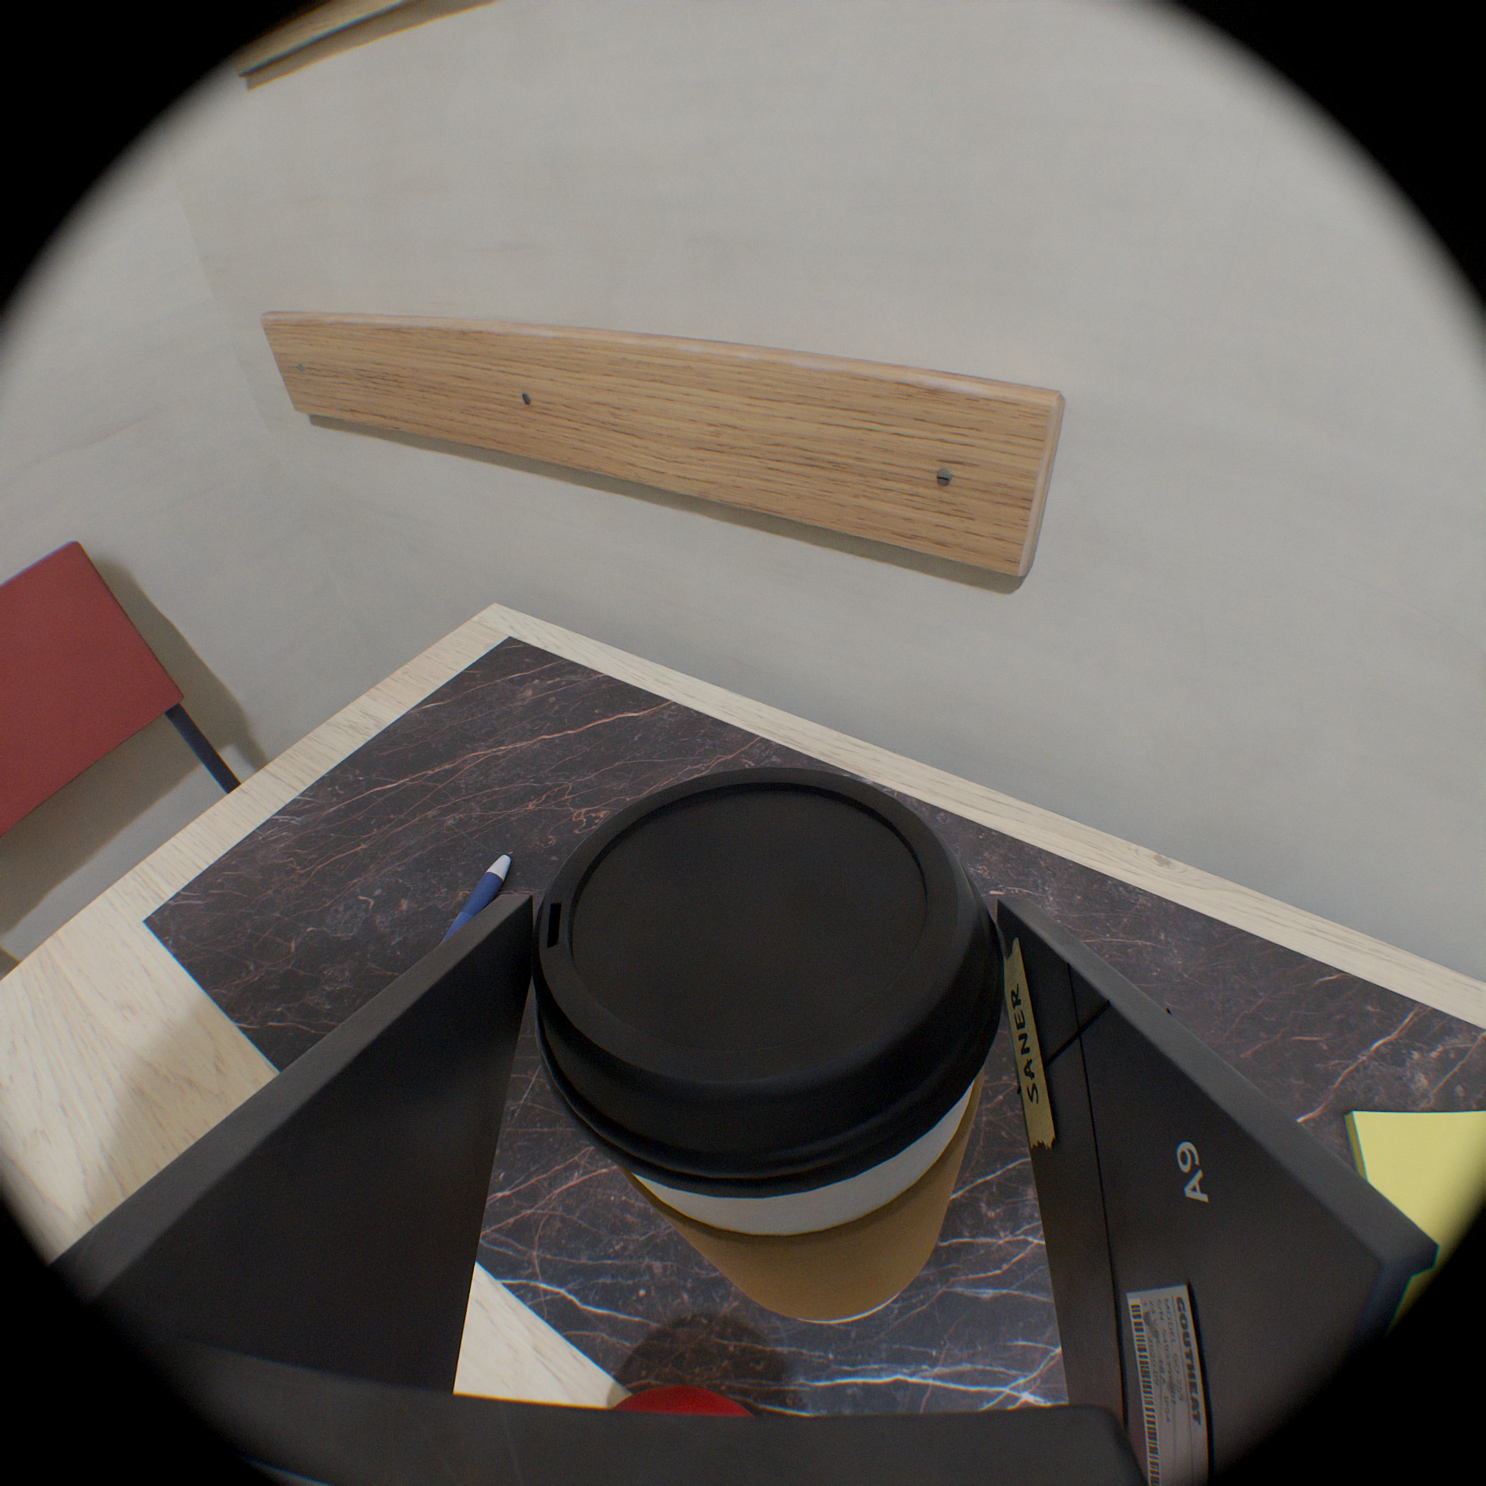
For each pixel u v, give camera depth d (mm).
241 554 797
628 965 93
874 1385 245
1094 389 324
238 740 870
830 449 399
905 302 346
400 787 476
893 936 92
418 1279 67
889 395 362
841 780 116
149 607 730
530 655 570
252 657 851
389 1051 64
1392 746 338
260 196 541
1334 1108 296
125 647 673
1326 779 370
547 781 472
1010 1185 291
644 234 395
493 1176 305
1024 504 359
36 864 703
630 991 90
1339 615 319
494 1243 286
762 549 493
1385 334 245
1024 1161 297
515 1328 264
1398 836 363
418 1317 66
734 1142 79
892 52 278
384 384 578
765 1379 248
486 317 498
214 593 786
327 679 948
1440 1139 271
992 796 441
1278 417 287
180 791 825
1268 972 346
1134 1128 63
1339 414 273
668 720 507
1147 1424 53
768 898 100
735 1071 78
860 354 375
